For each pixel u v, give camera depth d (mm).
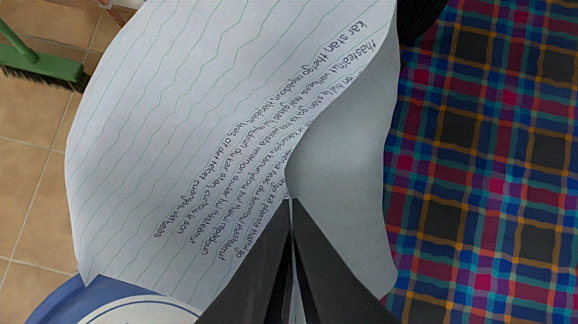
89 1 1212
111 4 1123
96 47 1267
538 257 284
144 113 177
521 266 282
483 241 285
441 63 311
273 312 81
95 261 153
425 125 301
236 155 193
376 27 117
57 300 152
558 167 297
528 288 280
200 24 135
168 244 159
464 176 294
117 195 174
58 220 1162
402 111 303
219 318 73
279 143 190
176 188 184
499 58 313
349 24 122
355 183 137
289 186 116
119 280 155
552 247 285
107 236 160
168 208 175
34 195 1176
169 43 147
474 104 305
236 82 151
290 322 161
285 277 96
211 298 145
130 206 172
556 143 300
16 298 1119
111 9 1142
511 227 288
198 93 163
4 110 1222
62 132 1212
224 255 163
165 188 182
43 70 1130
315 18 122
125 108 174
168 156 188
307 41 128
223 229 174
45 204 1170
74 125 181
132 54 157
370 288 153
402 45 313
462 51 313
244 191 195
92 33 1276
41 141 1206
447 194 291
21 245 1147
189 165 189
